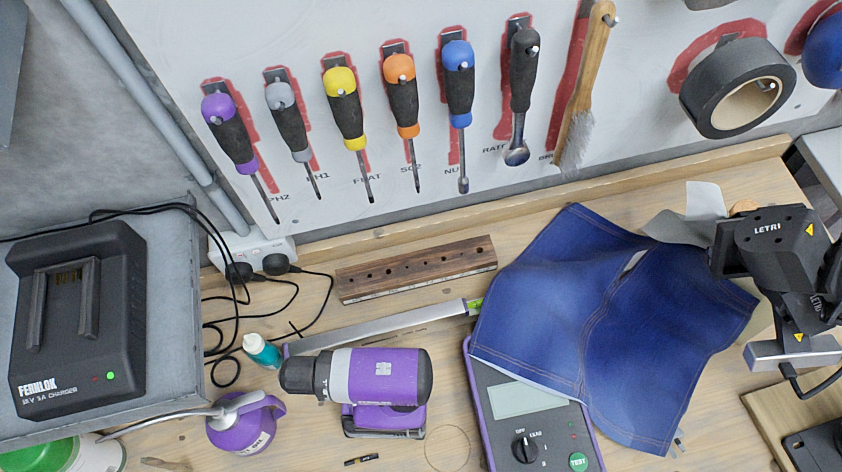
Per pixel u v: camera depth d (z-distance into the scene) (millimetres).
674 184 978
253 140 632
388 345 874
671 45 655
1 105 412
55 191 683
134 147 650
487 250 900
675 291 827
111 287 631
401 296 911
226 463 808
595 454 731
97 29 490
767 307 737
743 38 638
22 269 636
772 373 822
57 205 706
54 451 671
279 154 663
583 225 945
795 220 530
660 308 822
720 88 629
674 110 771
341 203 782
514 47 557
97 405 611
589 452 733
